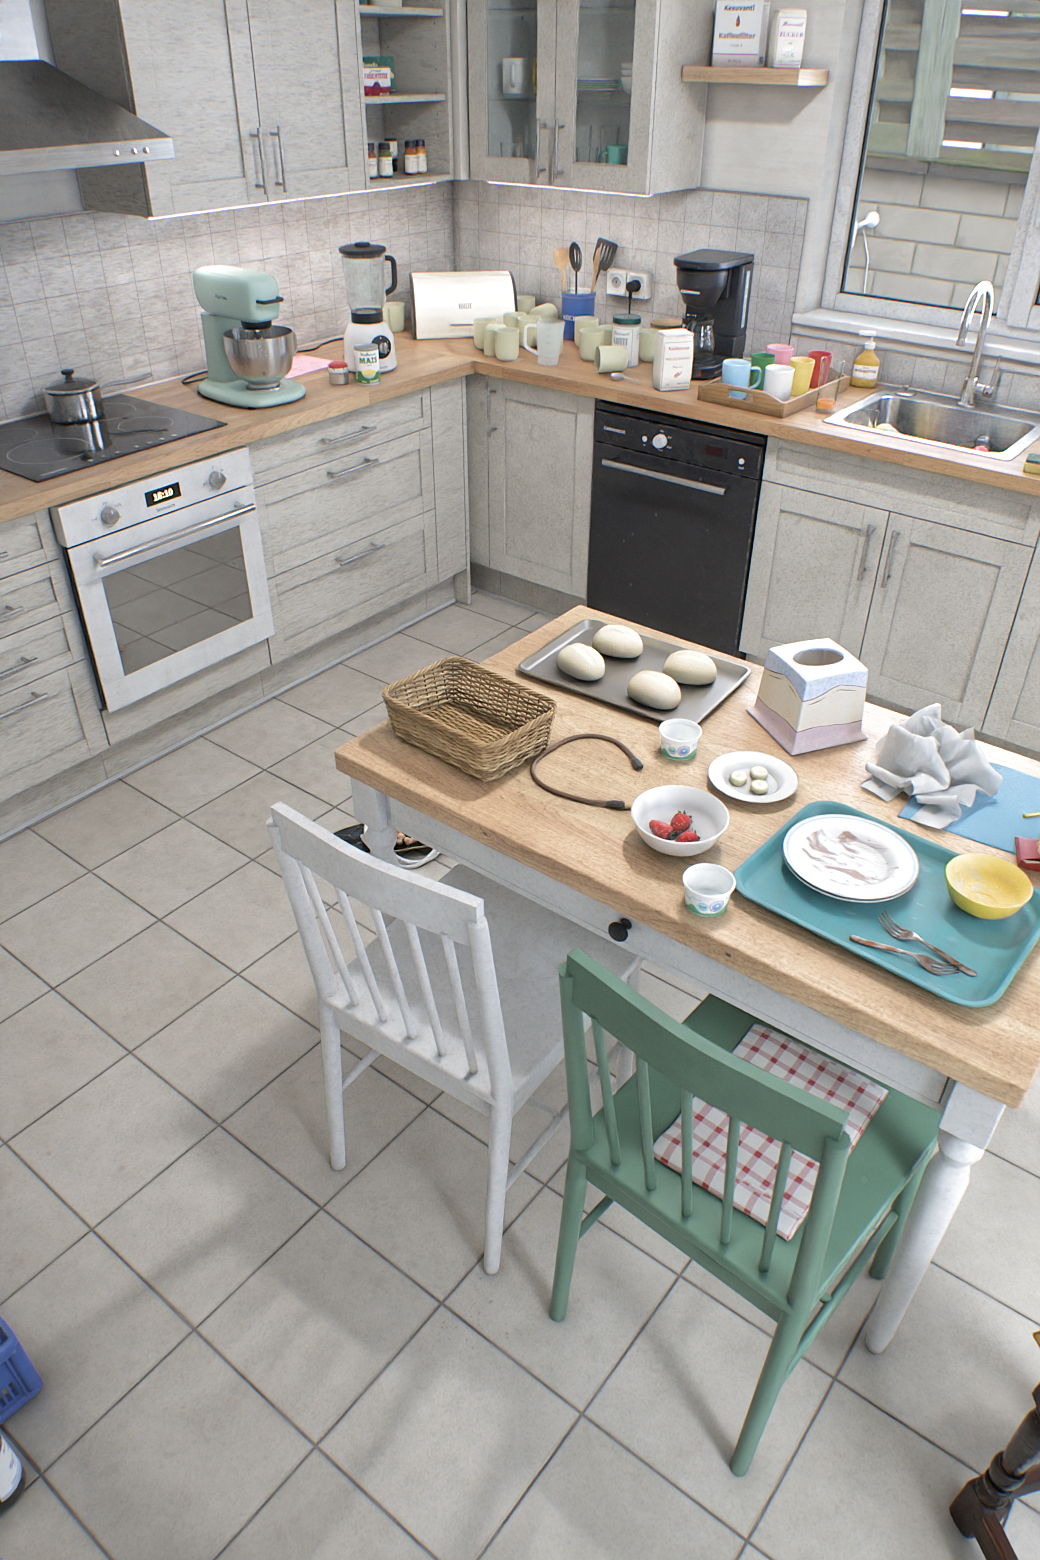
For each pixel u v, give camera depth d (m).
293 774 3.116
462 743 1.735
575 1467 1.594
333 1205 1.963
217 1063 2.235
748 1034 1.713
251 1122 2.113
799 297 3.358
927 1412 1.658
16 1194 1.970
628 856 1.614
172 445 2.767
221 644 3.092
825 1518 1.534
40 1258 1.865
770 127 3.167
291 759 3.180
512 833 1.659
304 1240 1.903
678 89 3.107
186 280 3.229
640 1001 1.212
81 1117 2.117
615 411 3.300
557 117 3.230
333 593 3.456
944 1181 1.438
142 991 2.403
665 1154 1.518
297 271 3.543
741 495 3.161
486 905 1.974
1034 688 2.892
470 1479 1.579
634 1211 1.526
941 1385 1.692
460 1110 2.142
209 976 2.444
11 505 2.430
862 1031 1.374
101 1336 1.752
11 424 2.912
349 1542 1.507
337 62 3.005
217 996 2.393
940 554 2.885
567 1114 1.891
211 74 2.719
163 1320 1.777
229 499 2.922
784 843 1.593
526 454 3.620
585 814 1.700
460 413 3.613
